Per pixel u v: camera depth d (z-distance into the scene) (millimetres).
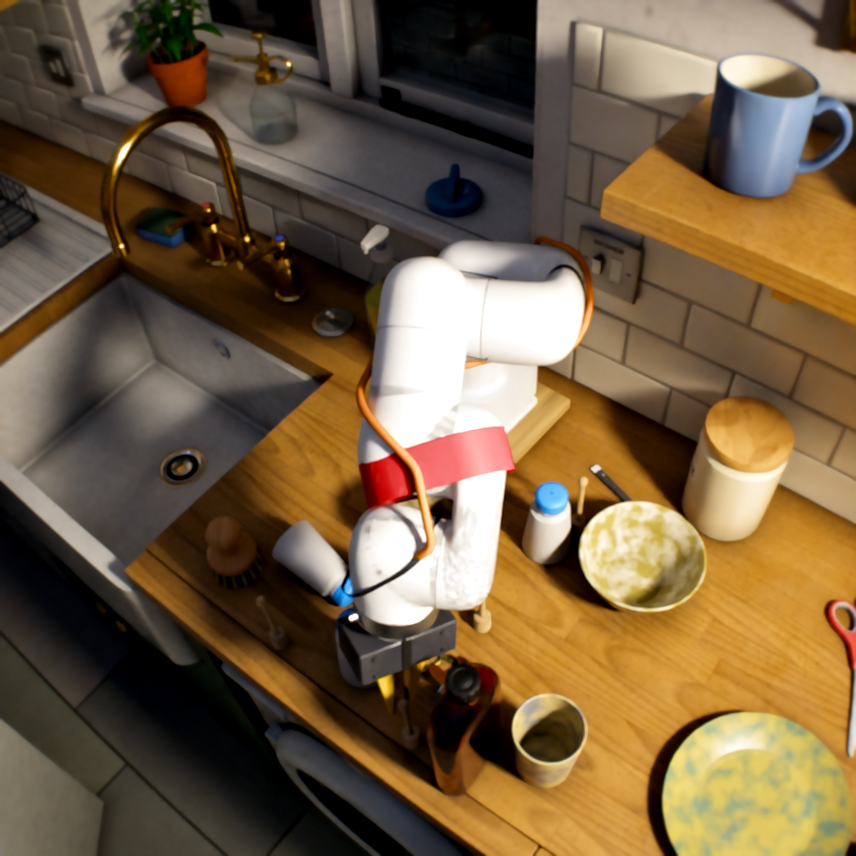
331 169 1276
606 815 836
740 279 917
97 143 1658
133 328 1591
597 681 933
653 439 1152
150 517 1425
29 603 2061
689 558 977
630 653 952
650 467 1121
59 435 1550
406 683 827
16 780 1365
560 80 894
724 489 964
